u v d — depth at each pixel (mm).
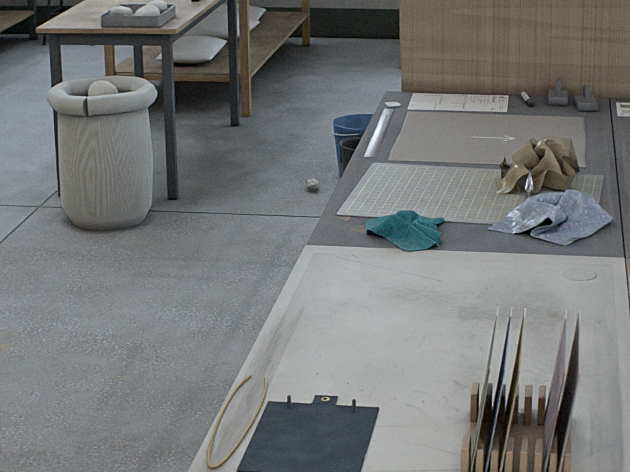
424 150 4074
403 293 3054
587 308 2957
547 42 4624
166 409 4540
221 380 4739
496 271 3168
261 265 5750
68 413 4517
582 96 4544
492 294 3040
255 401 2573
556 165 3703
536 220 3369
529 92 4683
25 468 4174
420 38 4687
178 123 7839
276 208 6427
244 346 4999
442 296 3034
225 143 7445
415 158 4000
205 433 4381
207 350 4970
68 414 4510
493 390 2599
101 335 5103
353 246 3335
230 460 2364
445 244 3338
